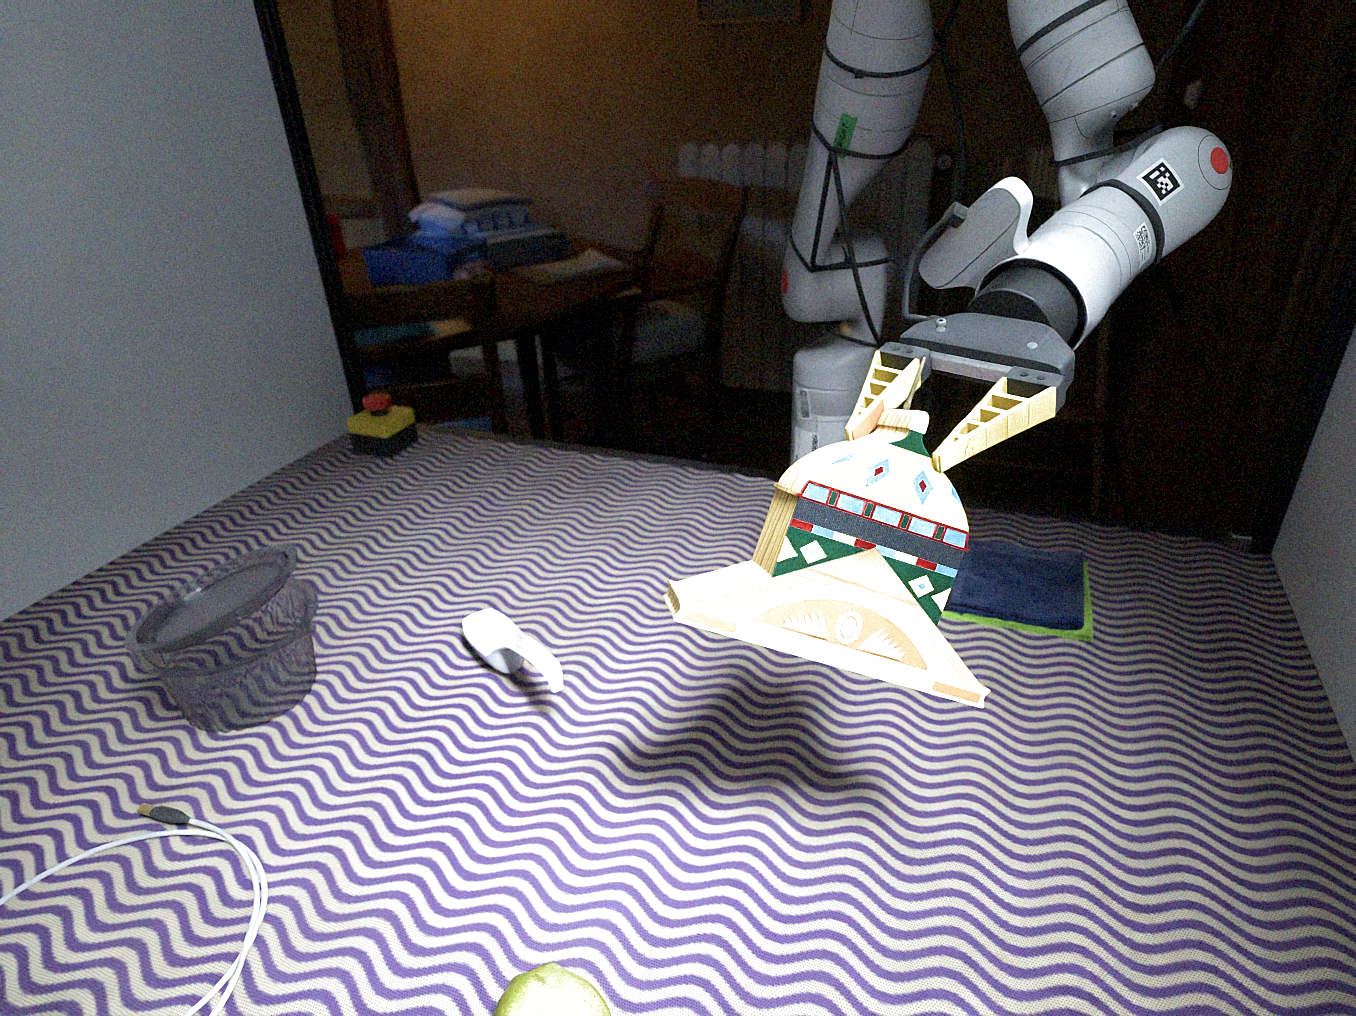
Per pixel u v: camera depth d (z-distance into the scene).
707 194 2.750
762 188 2.966
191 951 0.555
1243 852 0.591
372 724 0.736
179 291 1.028
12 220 0.852
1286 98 1.424
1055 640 0.804
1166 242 0.564
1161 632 0.809
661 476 1.146
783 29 2.838
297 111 1.126
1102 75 0.570
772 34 2.856
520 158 3.364
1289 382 1.230
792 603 0.456
